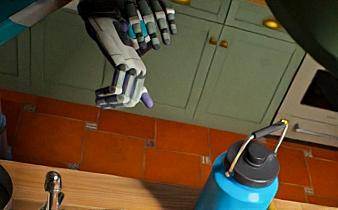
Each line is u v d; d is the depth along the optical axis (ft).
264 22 7.455
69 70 7.838
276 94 8.656
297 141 10.002
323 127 9.416
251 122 9.151
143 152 8.441
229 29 7.522
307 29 1.313
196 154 8.862
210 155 8.977
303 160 9.812
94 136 8.275
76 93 8.182
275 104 8.840
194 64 7.998
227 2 7.163
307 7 1.334
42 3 2.376
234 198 3.337
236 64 8.085
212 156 8.971
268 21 7.433
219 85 8.396
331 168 9.966
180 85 8.308
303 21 1.322
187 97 8.531
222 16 7.334
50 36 7.327
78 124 8.316
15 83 7.897
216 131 9.437
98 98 2.480
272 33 7.659
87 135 8.235
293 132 9.438
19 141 7.671
